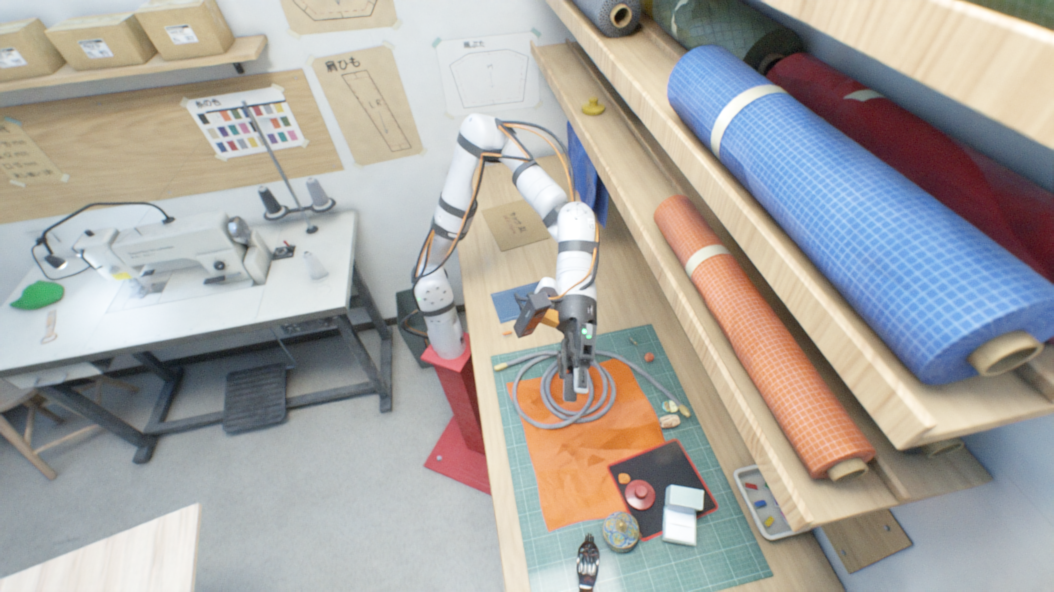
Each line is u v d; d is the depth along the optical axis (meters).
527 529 0.913
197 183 1.663
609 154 1.025
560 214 0.862
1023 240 0.367
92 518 1.827
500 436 1.055
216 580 1.652
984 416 0.340
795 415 0.523
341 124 1.620
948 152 0.431
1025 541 0.503
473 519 1.746
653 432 1.037
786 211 0.439
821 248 0.403
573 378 0.778
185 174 1.631
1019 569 0.515
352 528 1.746
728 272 0.660
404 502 1.803
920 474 0.525
